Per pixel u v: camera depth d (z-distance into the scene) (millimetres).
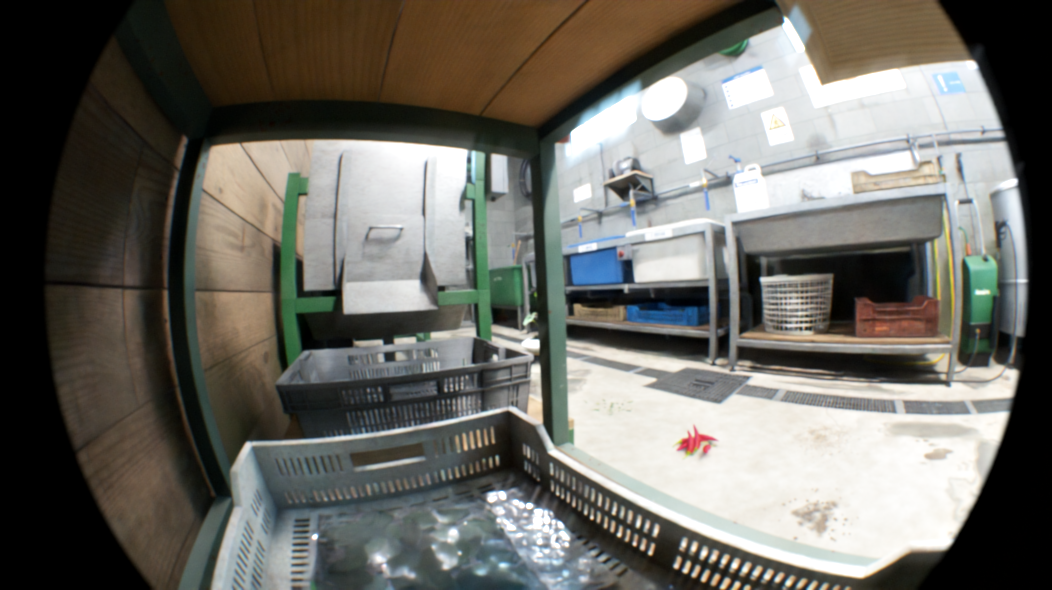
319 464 278
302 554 170
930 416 296
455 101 443
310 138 367
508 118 518
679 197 2448
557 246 572
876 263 1064
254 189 605
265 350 696
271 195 769
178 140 203
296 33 199
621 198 3008
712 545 157
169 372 206
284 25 177
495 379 688
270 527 183
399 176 1047
